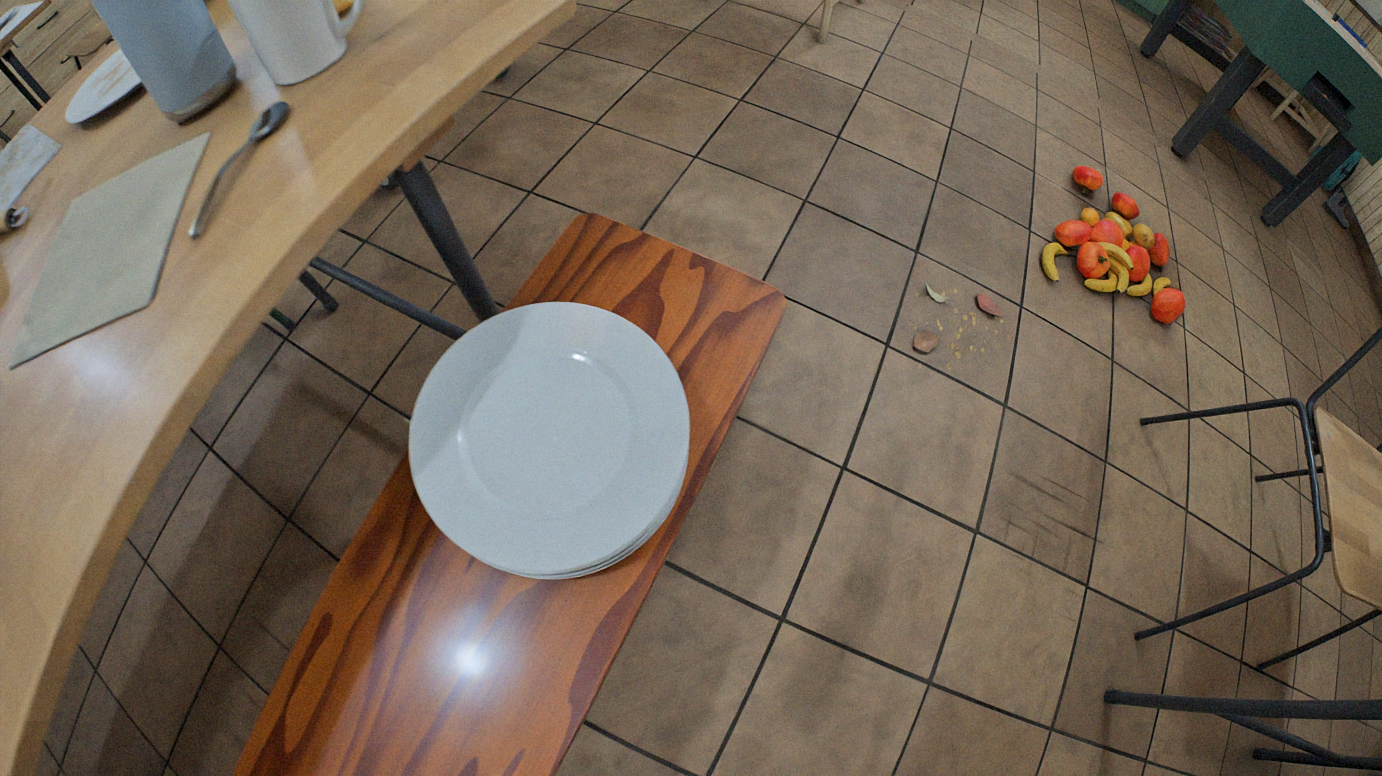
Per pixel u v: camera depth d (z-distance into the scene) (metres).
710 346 0.576
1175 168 1.628
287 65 0.316
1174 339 1.235
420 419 0.457
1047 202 1.400
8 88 1.201
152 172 0.292
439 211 0.447
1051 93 1.697
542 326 0.507
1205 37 2.333
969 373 1.127
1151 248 1.307
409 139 0.318
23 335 0.228
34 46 1.232
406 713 0.409
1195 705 0.611
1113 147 1.601
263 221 0.274
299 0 0.280
